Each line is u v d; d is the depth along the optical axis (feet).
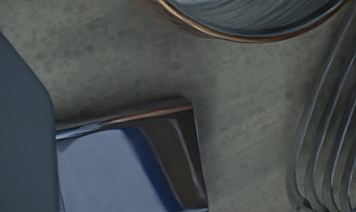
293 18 0.793
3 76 0.169
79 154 0.908
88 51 0.953
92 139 0.909
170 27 0.794
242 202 1.053
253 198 1.056
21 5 0.920
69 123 0.919
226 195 1.044
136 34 0.966
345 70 1.038
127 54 0.968
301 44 1.031
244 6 0.941
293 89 1.041
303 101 1.049
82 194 0.919
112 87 0.971
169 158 0.941
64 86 0.954
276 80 1.031
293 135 1.054
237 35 0.696
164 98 0.993
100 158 0.917
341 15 1.040
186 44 0.987
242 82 1.018
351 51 1.042
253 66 1.018
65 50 0.945
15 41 0.926
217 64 1.004
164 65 0.984
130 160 0.927
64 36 0.942
